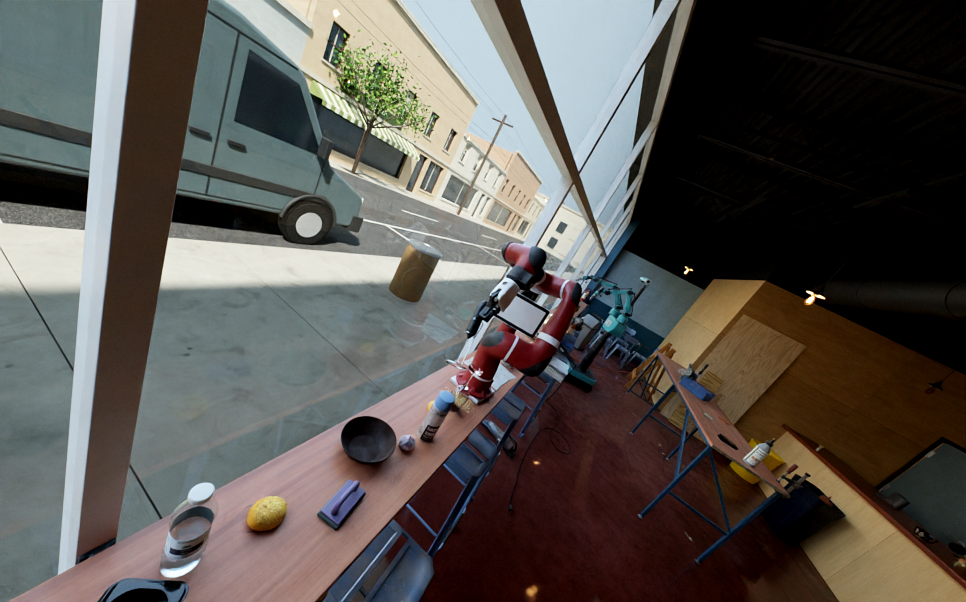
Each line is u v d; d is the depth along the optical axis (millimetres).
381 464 941
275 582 604
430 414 1073
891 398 4767
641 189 5431
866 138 2880
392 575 967
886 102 2513
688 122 4173
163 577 542
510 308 1408
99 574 512
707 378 5657
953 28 1872
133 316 404
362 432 1001
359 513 788
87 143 2604
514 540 2107
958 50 1959
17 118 2282
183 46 309
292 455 835
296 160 4062
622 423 4713
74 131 2517
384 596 912
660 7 1470
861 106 2615
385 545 1030
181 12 297
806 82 2713
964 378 4436
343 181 4818
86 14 2278
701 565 2785
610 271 9087
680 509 3415
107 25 300
